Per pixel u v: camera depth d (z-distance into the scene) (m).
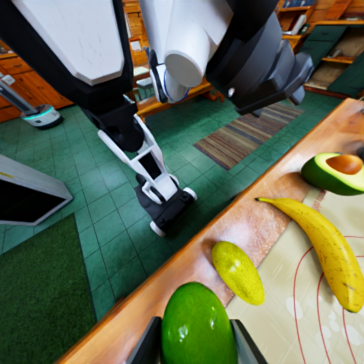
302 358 0.116
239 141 1.608
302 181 0.228
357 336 0.122
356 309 0.118
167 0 0.208
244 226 0.189
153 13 0.216
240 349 0.058
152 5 0.209
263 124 1.791
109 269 0.893
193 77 0.143
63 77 0.174
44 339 0.712
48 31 0.135
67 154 1.705
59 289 0.841
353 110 0.350
